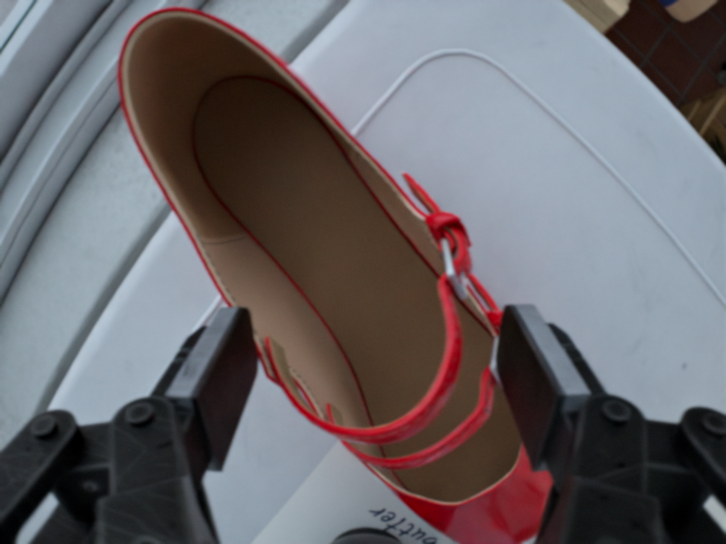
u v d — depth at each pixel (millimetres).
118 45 251
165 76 115
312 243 149
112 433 61
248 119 138
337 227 148
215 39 112
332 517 191
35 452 55
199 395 73
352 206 147
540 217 178
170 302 187
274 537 193
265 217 145
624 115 173
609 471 51
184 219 104
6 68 211
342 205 146
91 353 192
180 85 125
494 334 134
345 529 191
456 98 176
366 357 170
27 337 288
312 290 154
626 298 179
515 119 176
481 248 180
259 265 141
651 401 181
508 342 99
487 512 150
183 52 114
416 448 179
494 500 148
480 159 177
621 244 177
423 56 175
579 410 70
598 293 179
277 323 134
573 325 181
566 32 171
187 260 186
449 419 178
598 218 177
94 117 260
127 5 249
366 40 176
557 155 176
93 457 62
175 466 56
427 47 175
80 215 279
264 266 144
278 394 188
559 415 71
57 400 196
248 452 191
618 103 172
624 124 173
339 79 178
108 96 258
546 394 74
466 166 178
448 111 177
